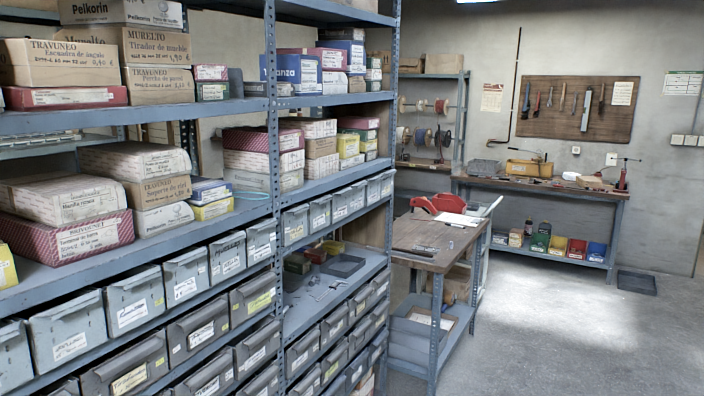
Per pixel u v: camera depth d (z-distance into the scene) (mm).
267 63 1458
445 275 3722
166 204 1219
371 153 2253
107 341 1063
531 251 4651
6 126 828
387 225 2475
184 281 1216
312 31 4649
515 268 4688
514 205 5181
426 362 2702
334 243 2500
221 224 1332
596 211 4804
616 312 3853
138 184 1138
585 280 4442
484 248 3726
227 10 1770
